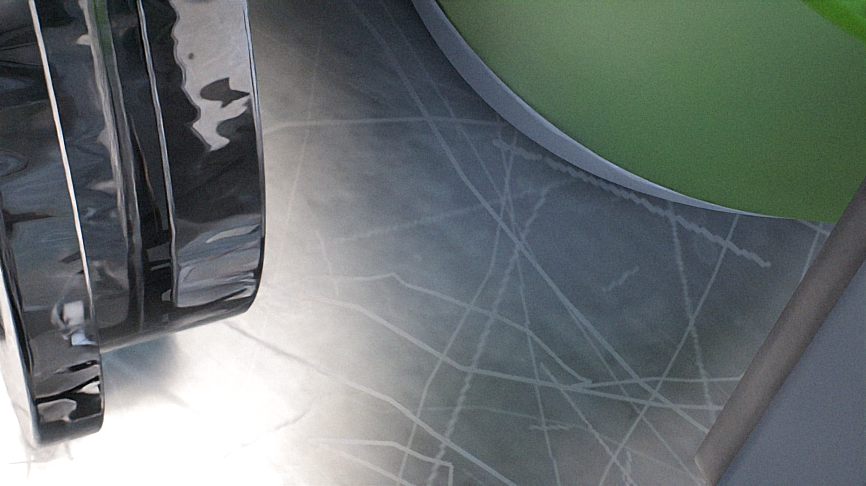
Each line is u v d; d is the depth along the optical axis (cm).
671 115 11.9
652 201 17.7
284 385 16.8
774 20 9.3
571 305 17.4
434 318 17.2
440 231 17.3
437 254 17.3
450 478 17.0
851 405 7.7
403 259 17.2
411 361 17.1
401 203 17.3
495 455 17.1
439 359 17.1
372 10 17.5
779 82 10.1
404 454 16.9
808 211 13.3
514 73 14.2
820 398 7.9
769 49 9.7
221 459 16.7
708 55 10.4
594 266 17.5
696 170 13.2
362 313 17.1
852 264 7.3
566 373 17.3
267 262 17.0
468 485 17.0
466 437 17.1
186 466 16.6
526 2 12.1
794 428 8.2
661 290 17.6
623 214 17.6
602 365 17.4
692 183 13.9
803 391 8.0
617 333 17.4
